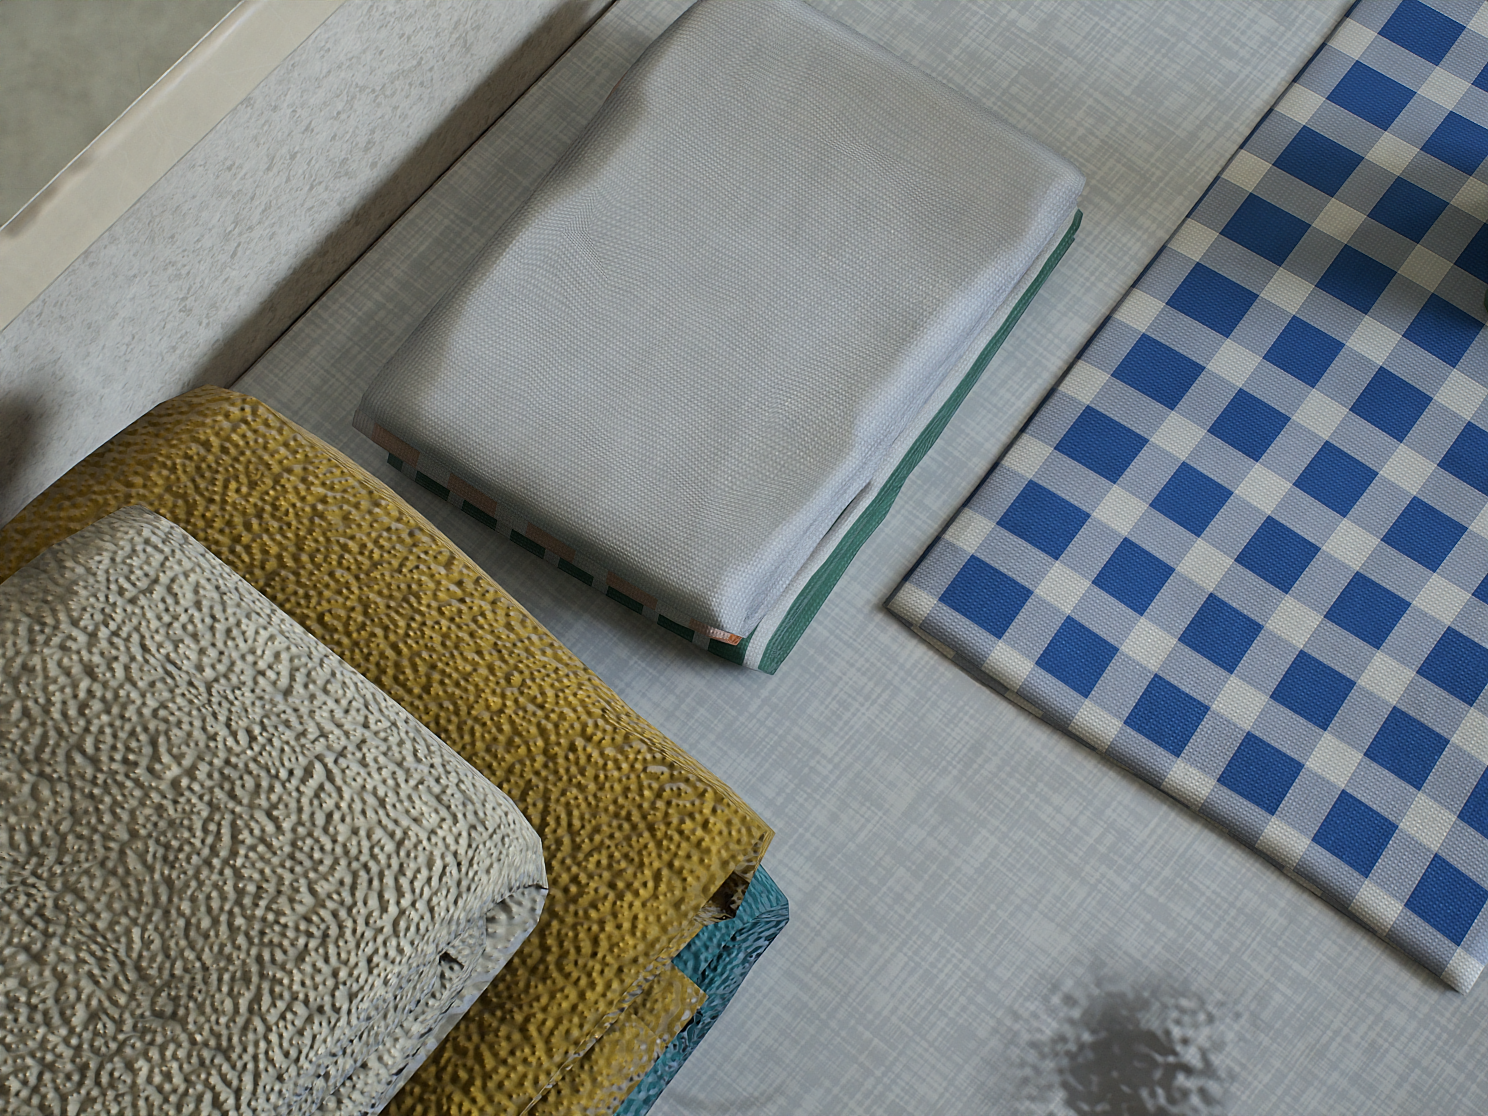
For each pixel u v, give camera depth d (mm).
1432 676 931
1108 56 1032
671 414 925
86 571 756
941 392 961
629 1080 792
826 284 946
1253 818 911
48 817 723
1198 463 963
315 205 955
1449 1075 881
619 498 910
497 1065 743
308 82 899
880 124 968
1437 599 942
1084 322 988
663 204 959
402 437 928
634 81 977
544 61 1032
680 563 900
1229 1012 889
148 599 754
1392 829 909
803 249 952
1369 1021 888
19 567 805
